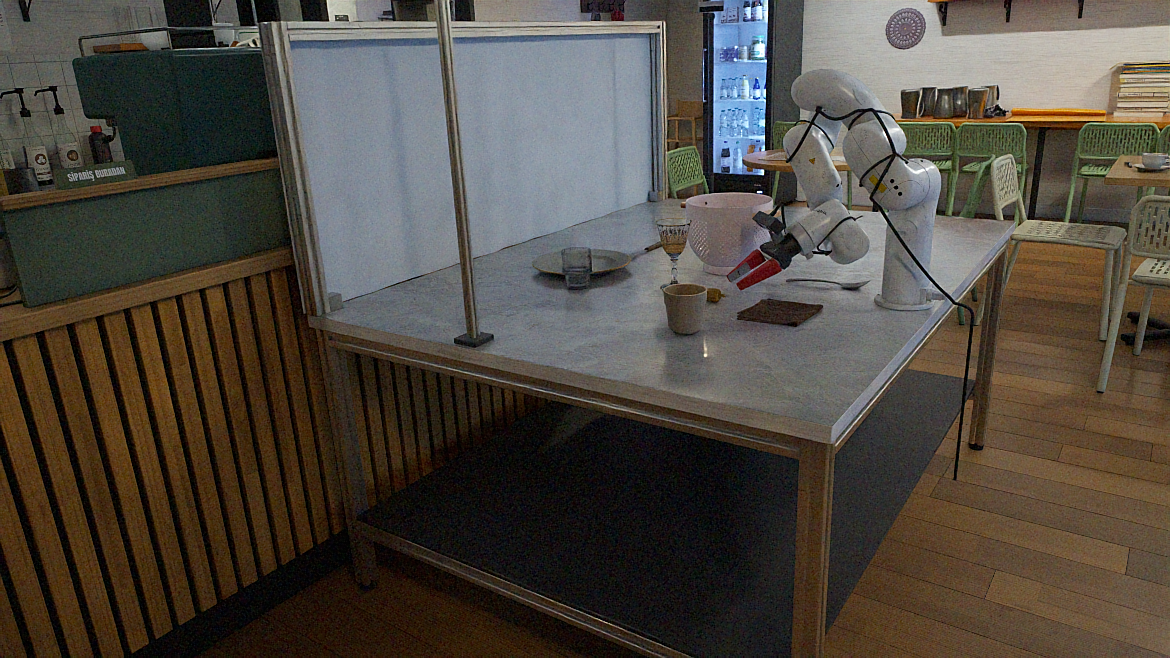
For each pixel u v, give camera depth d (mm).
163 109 1874
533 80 2535
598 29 2696
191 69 1839
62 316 1593
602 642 1967
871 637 1939
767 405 1349
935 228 2515
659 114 3109
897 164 1654
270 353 2014
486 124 2386
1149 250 2956
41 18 3481
